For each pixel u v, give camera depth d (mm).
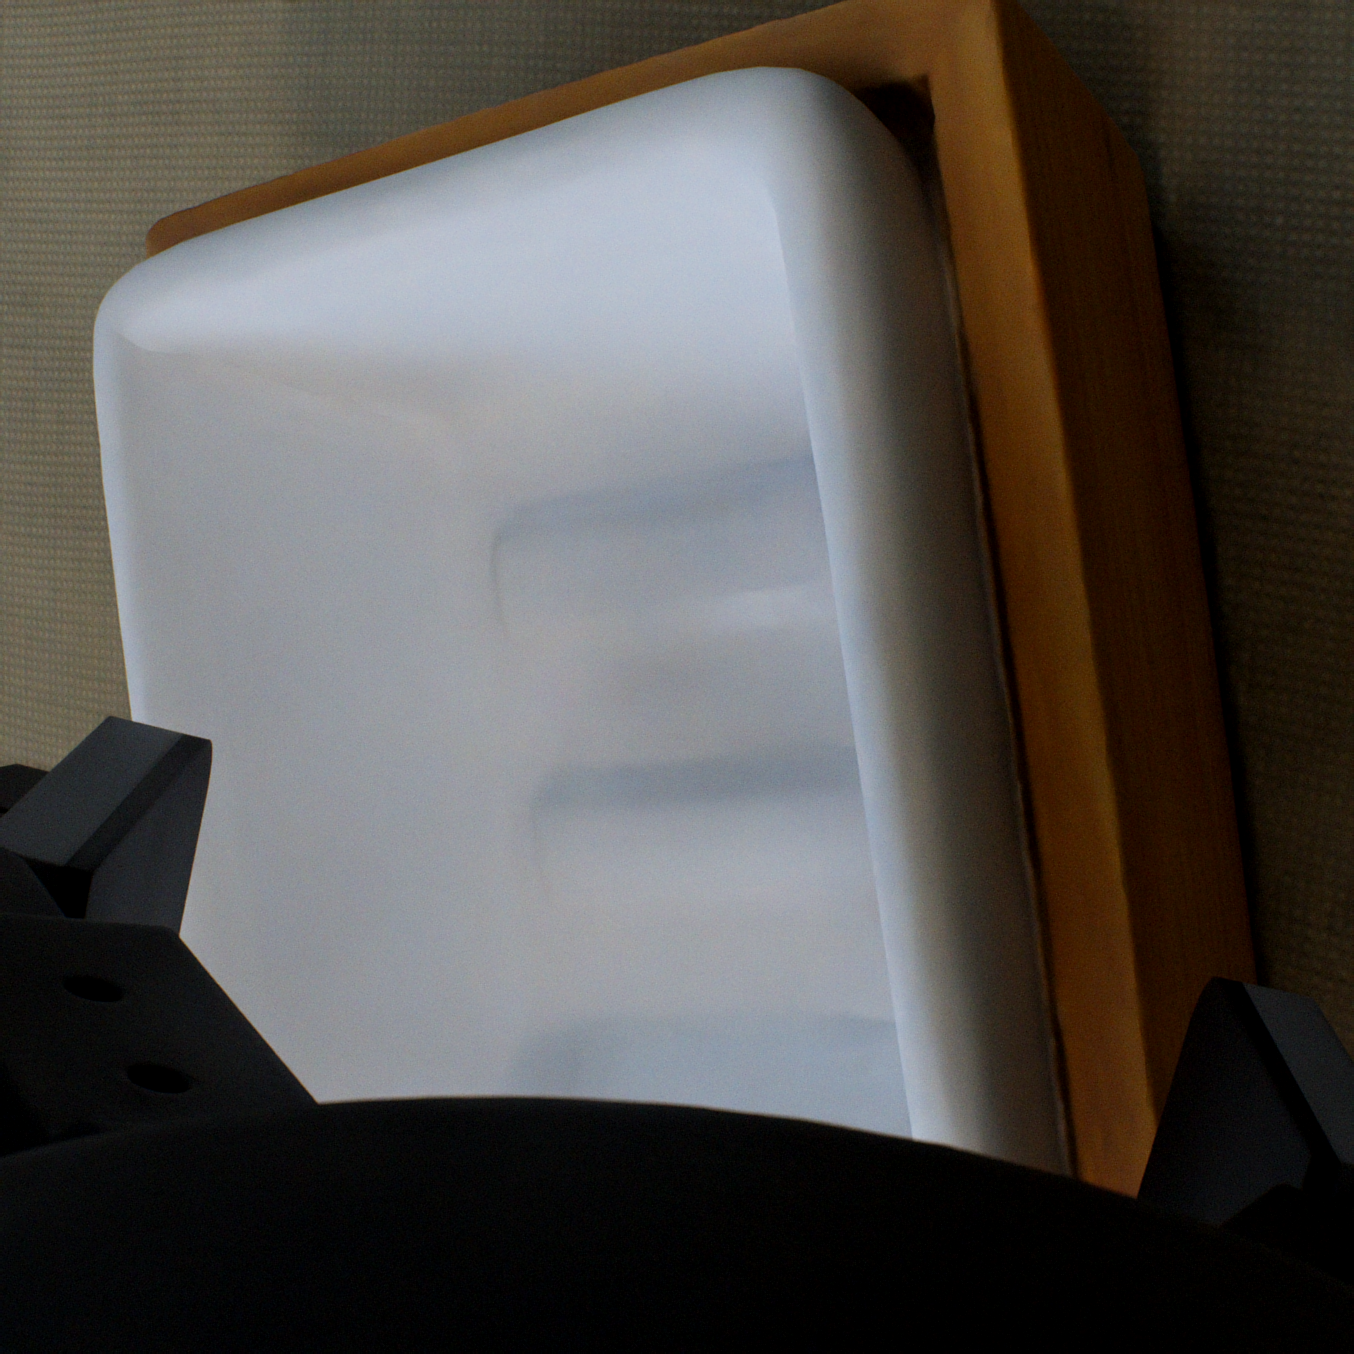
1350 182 218
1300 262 222
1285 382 224
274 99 301
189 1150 55
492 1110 56
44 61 329
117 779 165
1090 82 233
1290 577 226
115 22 319
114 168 321
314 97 297
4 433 340
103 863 149
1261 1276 54
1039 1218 54
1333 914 226
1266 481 227
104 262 324
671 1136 55
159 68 314
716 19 259
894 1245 51
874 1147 55
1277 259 224
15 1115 101
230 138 307
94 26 321
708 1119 56
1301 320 223
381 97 290
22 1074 102
